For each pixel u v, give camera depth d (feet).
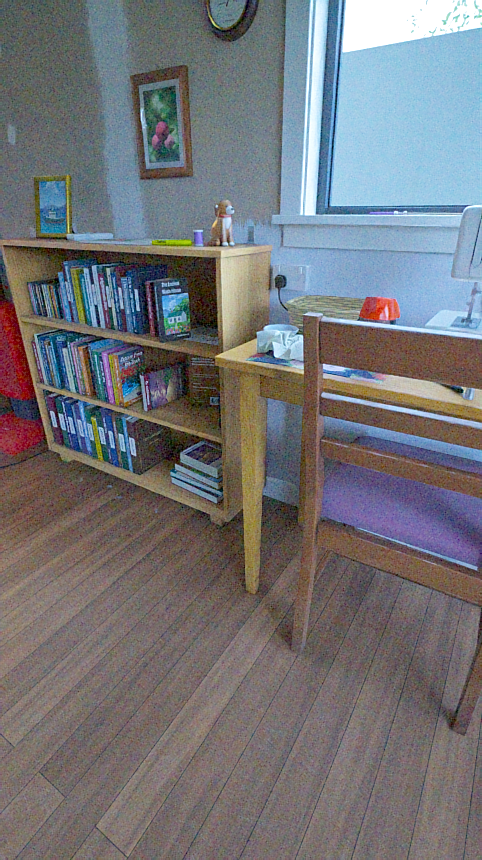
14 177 5.997
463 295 3.675
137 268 4.538
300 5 3.448
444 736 3.110
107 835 2.616
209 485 5.132
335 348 2.338
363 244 3.898
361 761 2.968
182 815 2.703
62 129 5.238
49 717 3.228
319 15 3.513
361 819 2.685
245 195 4.347
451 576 2.784
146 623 3.965
